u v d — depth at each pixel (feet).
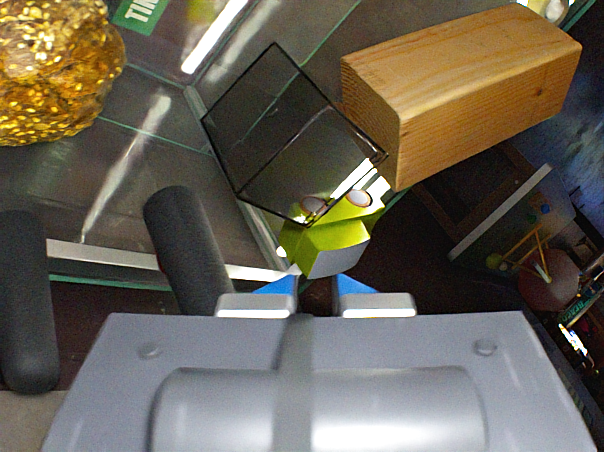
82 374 0.336
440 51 1.060
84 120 0.777
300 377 0.280
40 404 0.978
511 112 1.134
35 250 0.896
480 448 0.241
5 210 0.913
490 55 1.037
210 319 0.410
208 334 0.391
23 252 0.862
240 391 0.271
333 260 1.431
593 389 24.753
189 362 0.358
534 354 0.358
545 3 1.166
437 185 8.818
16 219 0.901
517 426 0.290
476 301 4.837
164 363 0.355
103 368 0.345
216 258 1.048
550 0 1.164
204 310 0.944
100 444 0.275
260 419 0.254
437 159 1.136
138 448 0.276
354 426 0.251
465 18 1.144
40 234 0.946
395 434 0.247
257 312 0.443
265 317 0.414
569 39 1.065
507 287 6.988
